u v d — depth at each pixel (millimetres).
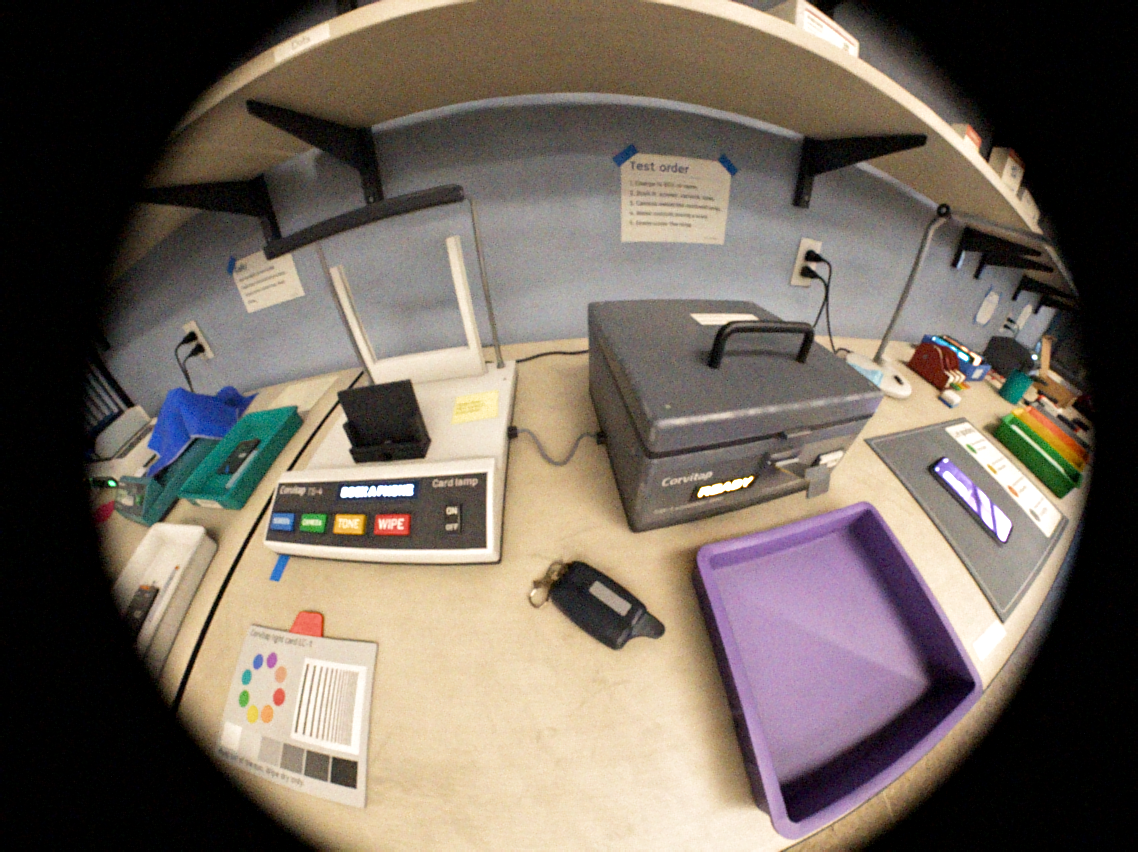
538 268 497
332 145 224
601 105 321
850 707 114
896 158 259
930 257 490
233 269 340
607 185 413
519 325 566
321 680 133
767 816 76
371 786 87
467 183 380
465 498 235
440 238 432
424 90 215
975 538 179
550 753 123
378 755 105
